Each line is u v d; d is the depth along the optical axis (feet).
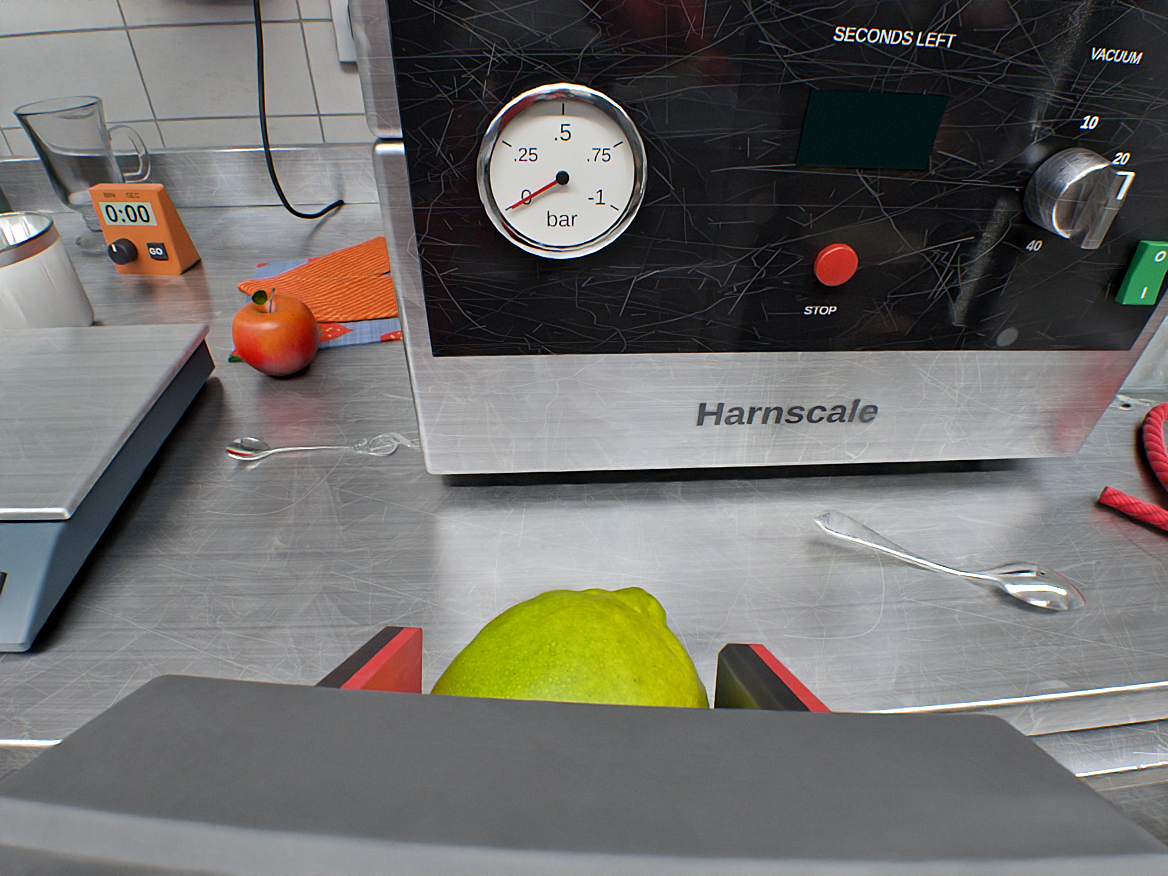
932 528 1.204
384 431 1.399
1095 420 1.222
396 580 1.081
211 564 1.094
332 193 2.513
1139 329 1.079
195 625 0.996
